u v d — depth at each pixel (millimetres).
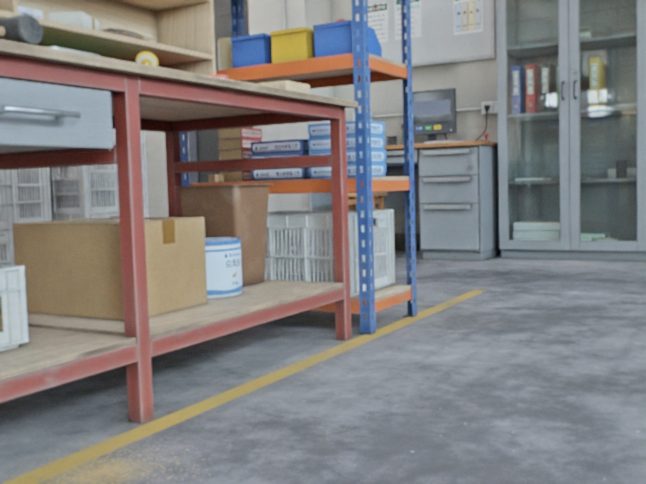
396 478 1325
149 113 2490
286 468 1387
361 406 1760
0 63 1356
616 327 2594
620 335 2462
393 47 5682
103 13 2571
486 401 1771
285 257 2757
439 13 5485
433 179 4908
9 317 1569
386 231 2894
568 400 1760
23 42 1379
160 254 1954
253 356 2312
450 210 4903
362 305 2593
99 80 1558
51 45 2346
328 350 2363
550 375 1988
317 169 2775
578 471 1333
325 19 5855
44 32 2153
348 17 5860
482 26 5337
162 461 1442
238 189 2395
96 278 1914
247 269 2464
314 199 5466
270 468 1390
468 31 5389
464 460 1401
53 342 1638
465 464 1381
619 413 1652
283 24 5662
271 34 2776
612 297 3240
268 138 5833
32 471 1408
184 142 2922
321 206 5554
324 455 1448
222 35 6475
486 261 4824
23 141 1395
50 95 1447
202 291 2104
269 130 5823
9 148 1582
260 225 2510
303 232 2712
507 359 2178
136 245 1655
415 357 2237
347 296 2502
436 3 5490
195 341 1832
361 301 2594
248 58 2842
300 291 2316
